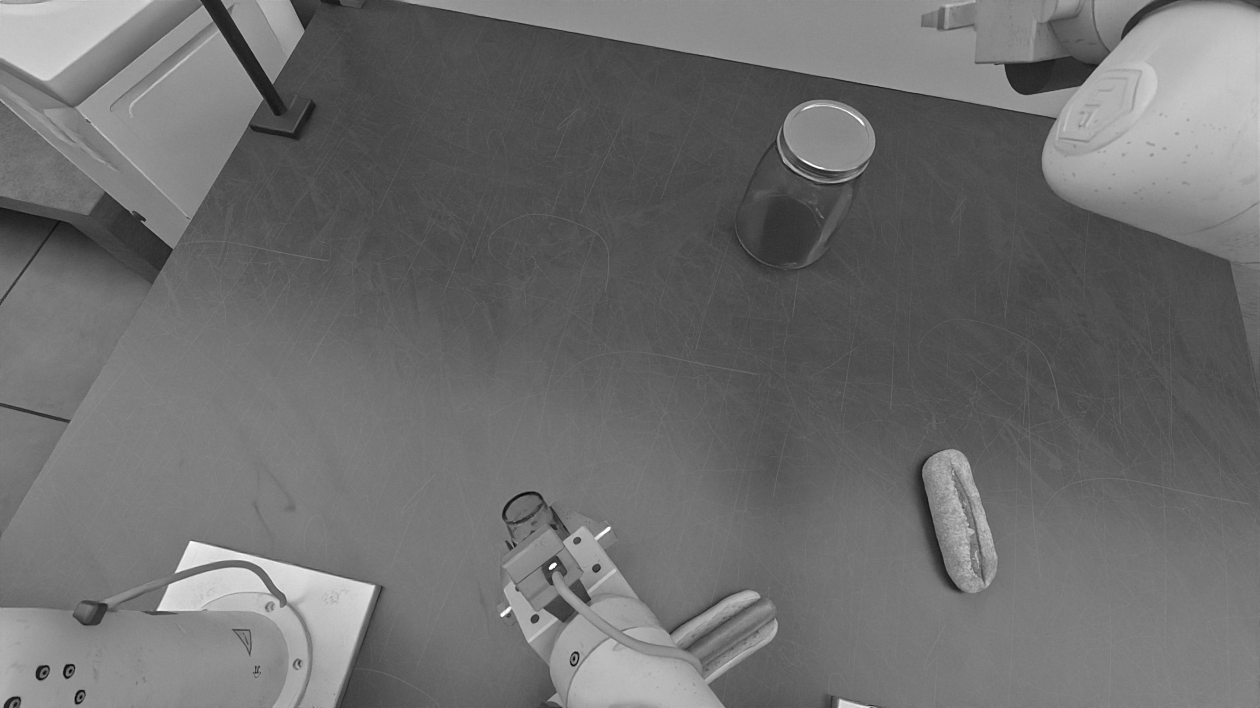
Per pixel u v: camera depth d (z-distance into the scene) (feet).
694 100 2.654
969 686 1.769
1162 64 0.791
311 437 2.019
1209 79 0.749
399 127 2.556
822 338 2.207
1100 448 2.066
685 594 1.852
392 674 1.748
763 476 2.001
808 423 2.078
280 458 1.989
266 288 2.238
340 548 1.882
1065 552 1.926
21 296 5.390
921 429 2.078
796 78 2.720
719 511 1.953
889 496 1.984
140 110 2.569
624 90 2.668
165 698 1.192
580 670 1.137
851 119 1.941
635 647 1.063
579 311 2.229
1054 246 2.391
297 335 2.165
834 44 2.574
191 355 2.126
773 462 2.021
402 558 1.874
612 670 1.096
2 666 0.862
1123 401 2.136
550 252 2.327
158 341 2.144
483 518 1.928
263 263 2.279
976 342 2.215
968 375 2.162
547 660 1.295
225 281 2.245
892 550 1.917
